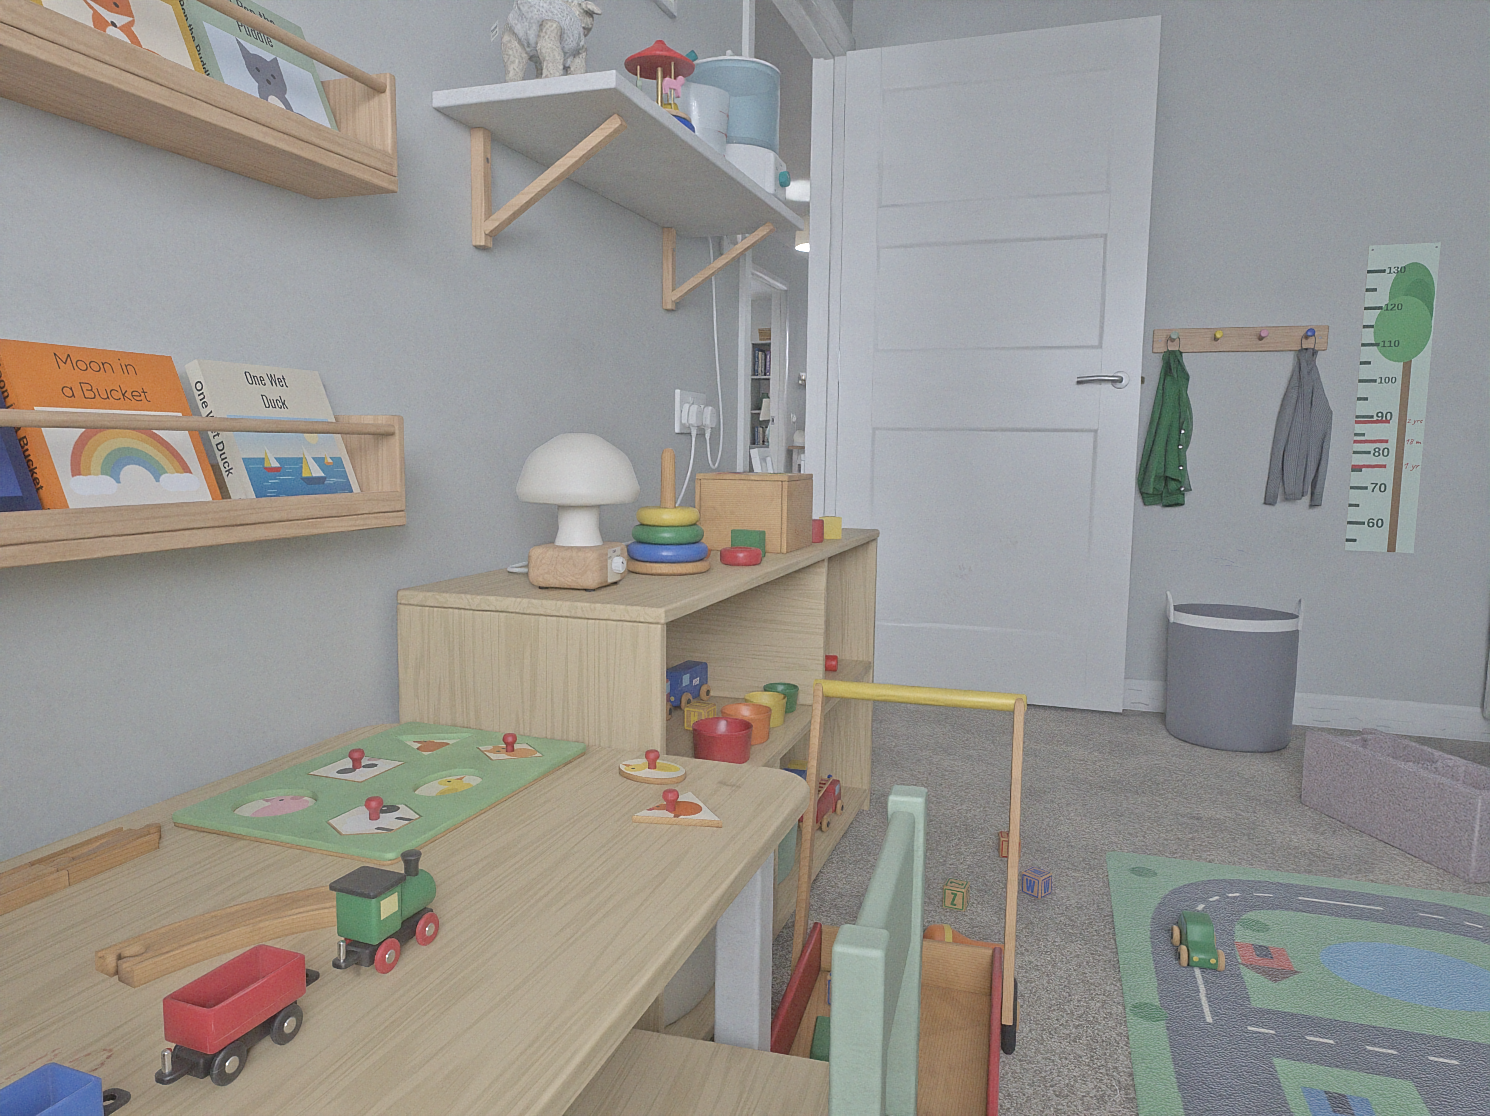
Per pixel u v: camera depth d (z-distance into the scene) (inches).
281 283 40.05
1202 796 91.57
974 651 123.53
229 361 37.84
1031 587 120.90
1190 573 118.75
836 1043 21.97
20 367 29.62
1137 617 121.15
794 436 316.43
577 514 46.97
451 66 49.68
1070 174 114.92
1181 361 114.50
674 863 29.69
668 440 77.26
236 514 33.37
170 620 35.95
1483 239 106.22
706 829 32.35
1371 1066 51.10
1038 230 116.31
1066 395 117.11
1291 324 112.77
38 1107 16.91
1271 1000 57.12
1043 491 119.34
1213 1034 53.70
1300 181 111.11
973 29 120.56
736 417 91.67
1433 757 83.56
